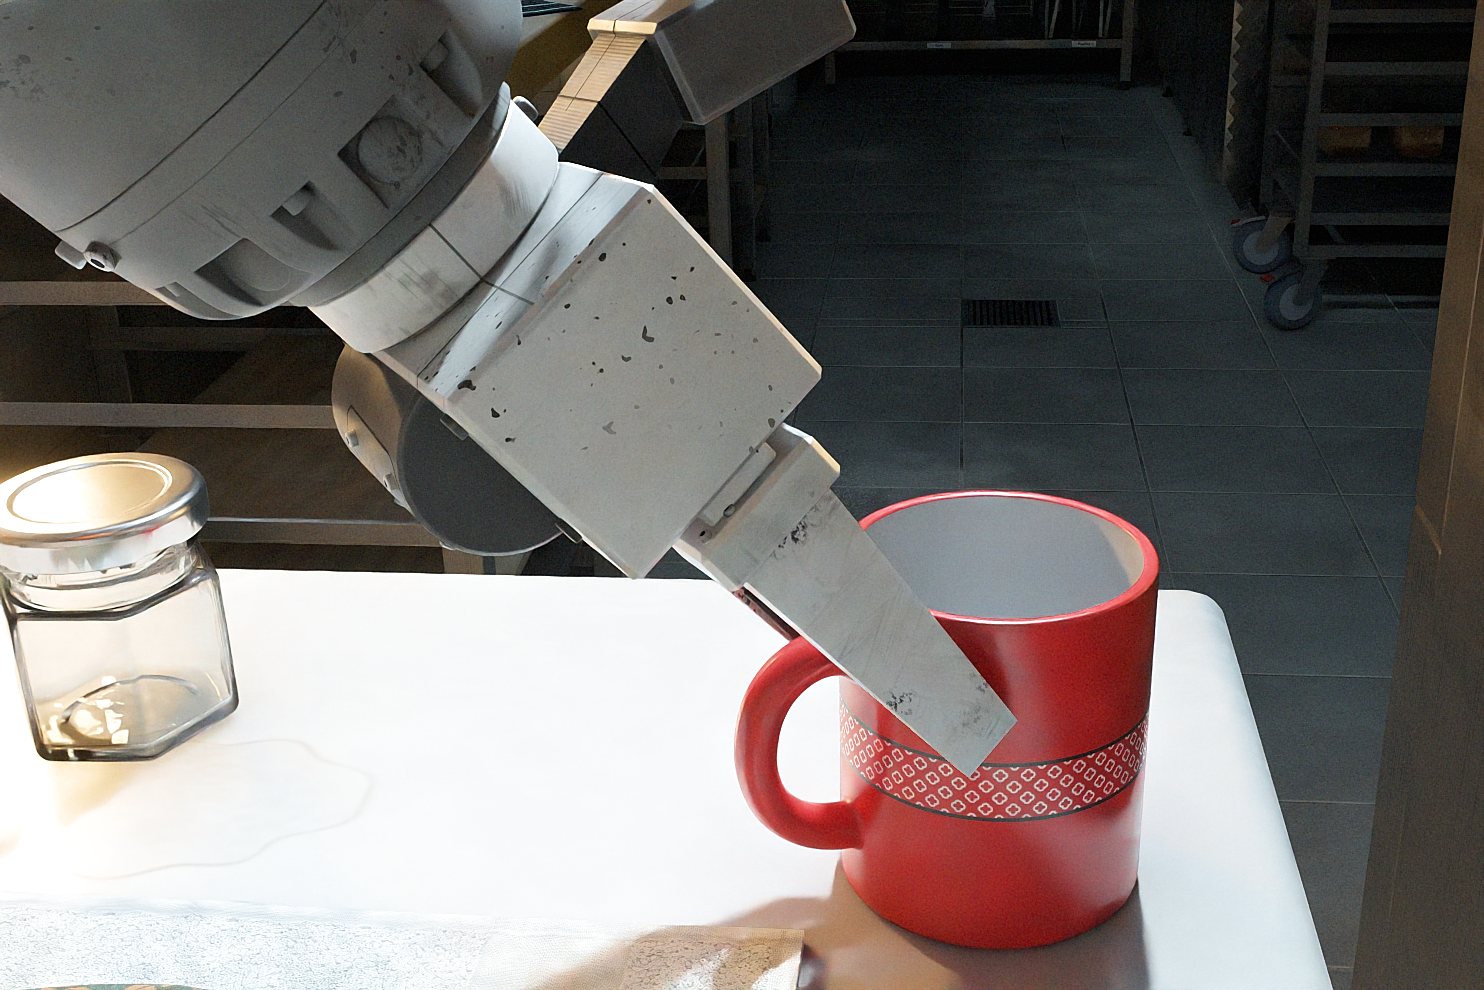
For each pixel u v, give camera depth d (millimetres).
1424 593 870
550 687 584
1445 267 841
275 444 1924
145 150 301
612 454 334
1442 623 826
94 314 2305
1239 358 3446
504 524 361
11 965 451
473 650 609
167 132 300
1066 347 3536
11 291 1647
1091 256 4135
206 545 1977
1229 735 544
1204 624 612
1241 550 2653
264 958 451
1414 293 3797
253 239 316
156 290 336
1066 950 451
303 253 320
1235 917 461
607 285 325
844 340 3618
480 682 588
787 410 347
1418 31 3728
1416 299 3758
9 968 449
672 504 342
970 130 5449
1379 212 3536
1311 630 2415
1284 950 448
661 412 336
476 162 341
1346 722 2192
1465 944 780
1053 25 5932
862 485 2924
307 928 461
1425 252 3479
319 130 307
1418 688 878
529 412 325
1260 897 468
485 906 475
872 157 5146
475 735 557
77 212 316
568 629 621
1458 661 799
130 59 291
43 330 2319
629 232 324
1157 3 5688
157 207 310
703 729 556
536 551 2243
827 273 4065
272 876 490
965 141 5307
